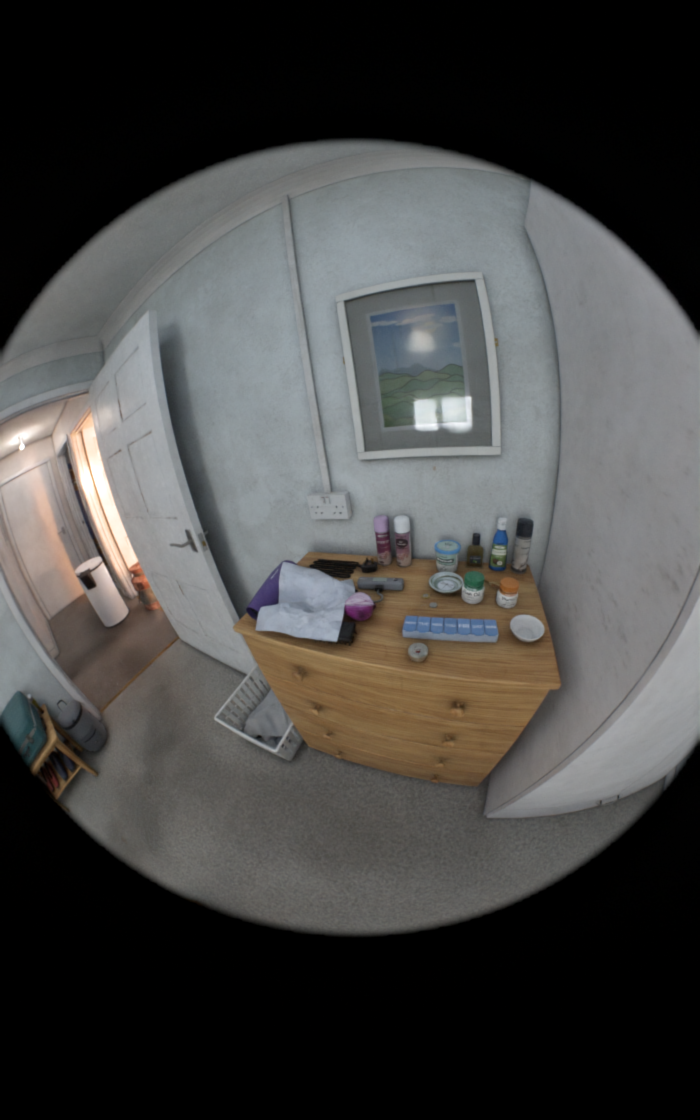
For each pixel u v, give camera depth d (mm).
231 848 553
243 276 636
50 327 441
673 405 138
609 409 302
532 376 538
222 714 1262
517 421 608
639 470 245
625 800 321
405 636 580
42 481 2034
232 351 795
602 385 305
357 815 749
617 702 230
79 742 741
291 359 747
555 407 548
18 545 1703
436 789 810
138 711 1208
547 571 686
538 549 734
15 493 1605
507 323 496
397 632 596
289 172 275
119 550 2380
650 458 213
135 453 1007
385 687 562
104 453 1177
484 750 573
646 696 181
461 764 655
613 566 326
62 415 1660
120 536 2348
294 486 963
